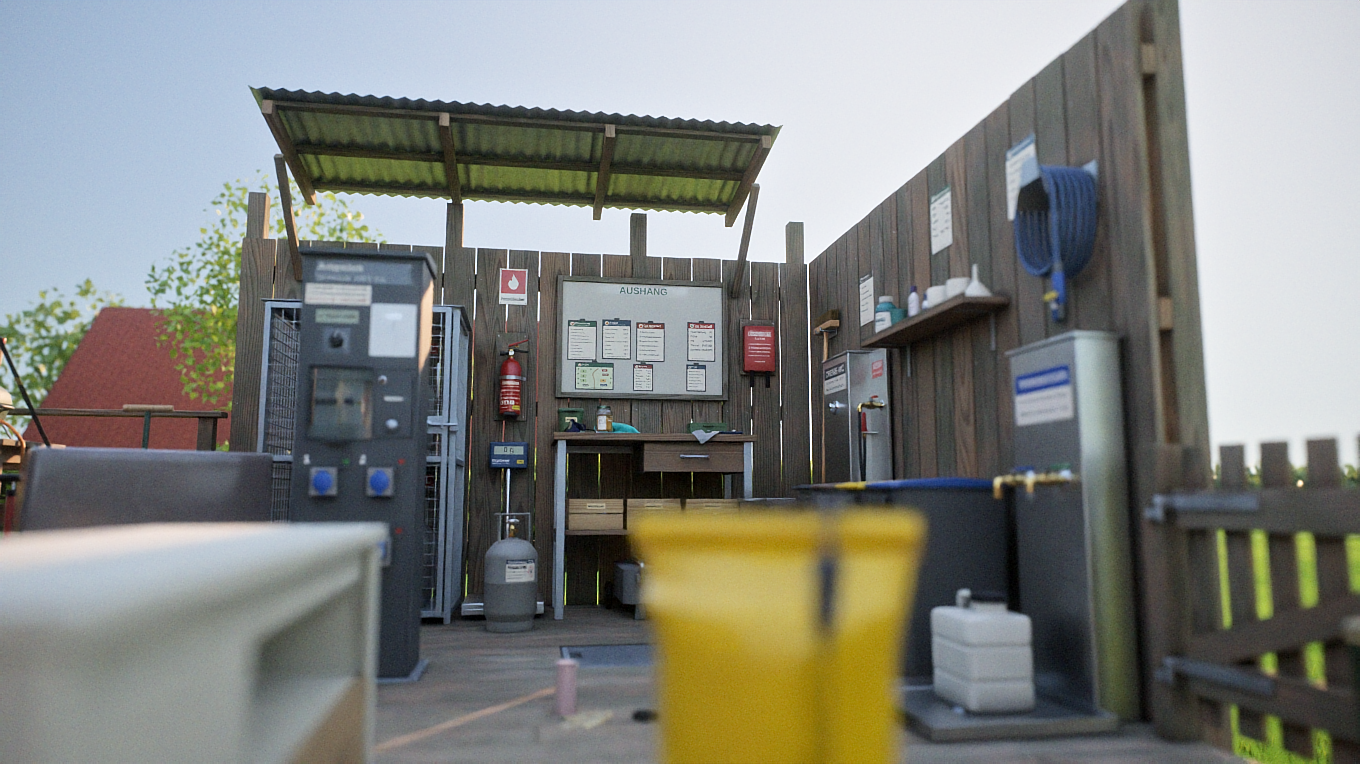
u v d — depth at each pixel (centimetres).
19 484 286.6
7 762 45.2
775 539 91.7
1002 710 231.2
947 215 345.0
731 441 440.8
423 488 307.3
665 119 438.2
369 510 283.2
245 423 456.7
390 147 454.9
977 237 322.1
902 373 384.9
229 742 79.1
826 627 79.5
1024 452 262.0
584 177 488.8
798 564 88.6
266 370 398.8
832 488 331.3
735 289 505.0
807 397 510.3
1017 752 201.0
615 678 282.4
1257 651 187.8
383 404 287.5
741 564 89.7
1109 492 234.5
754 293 512.5
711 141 457.6
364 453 285.0
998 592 241.4
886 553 89.5
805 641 81.1
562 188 503.2
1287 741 182.8
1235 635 193.8
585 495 482.0
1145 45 240.3
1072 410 238.9
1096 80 255.4
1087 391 237.0
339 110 417.3
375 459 285.3
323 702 137.0
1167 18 242.6
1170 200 235.8
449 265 484.3
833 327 464.0
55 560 76.4
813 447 503.4
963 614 240.2
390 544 280.6
